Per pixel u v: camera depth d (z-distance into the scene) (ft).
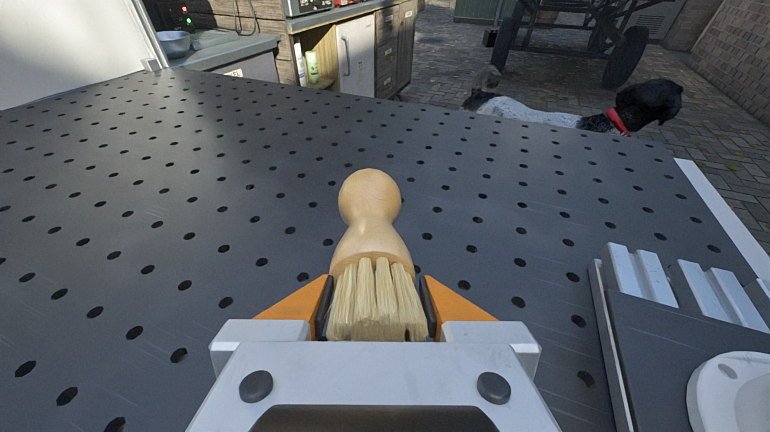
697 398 0.529
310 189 1.293
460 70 12.707
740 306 0.726
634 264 0.852
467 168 1.435
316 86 5.449
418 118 1.875
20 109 1.920
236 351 0.207
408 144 1.613
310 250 1.025
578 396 0.691
